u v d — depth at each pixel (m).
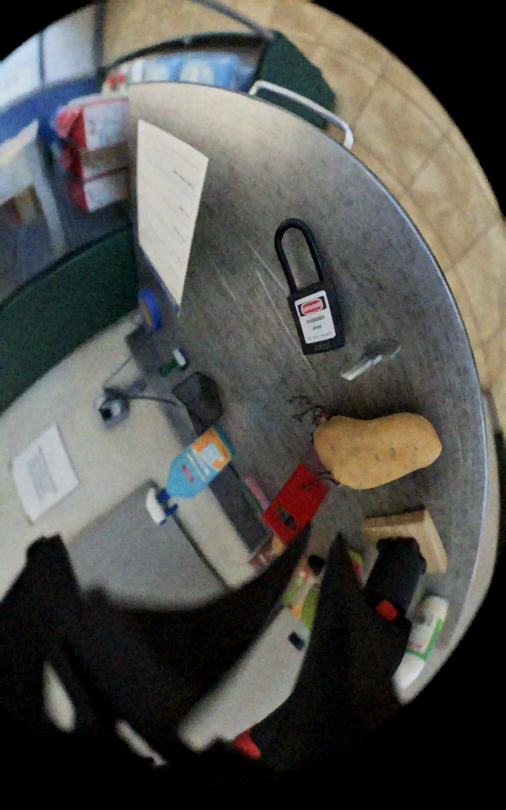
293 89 0.191
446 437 0.054
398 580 0.065
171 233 0.242
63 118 0.160
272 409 0.245
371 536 0.131
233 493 0.589
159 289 0.392
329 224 0.086
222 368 0.317
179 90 0.086
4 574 0.290
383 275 0.071
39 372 0.496
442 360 0.051
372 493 0.135
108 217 0.648
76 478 0.502
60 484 0.479
